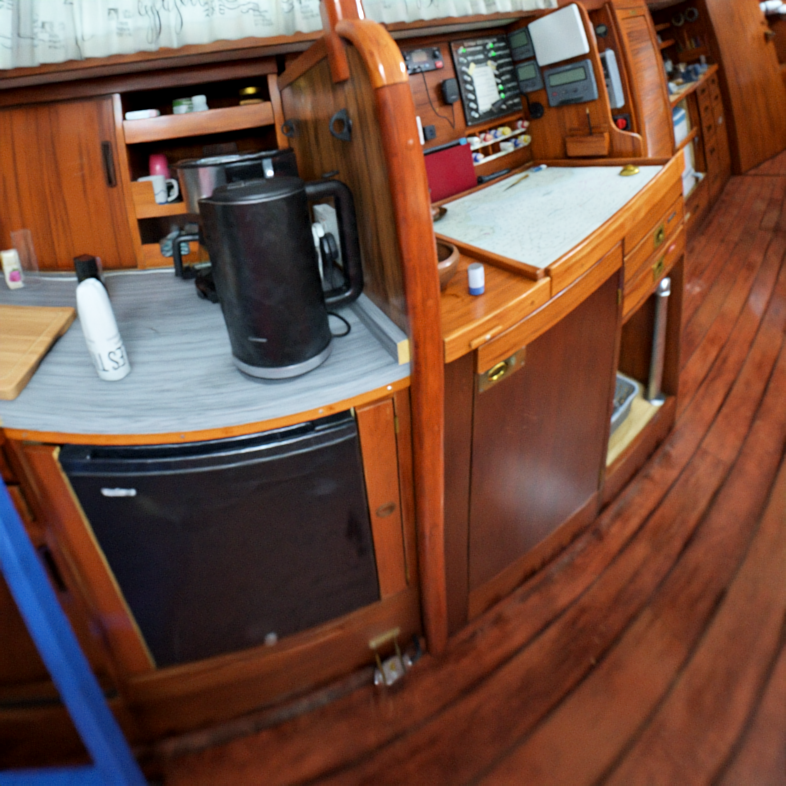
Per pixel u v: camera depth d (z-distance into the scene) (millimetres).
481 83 1099
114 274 779
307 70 693
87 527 194
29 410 241
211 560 200
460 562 213
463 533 235
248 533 225
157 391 324
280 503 250
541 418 314
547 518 246
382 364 341
